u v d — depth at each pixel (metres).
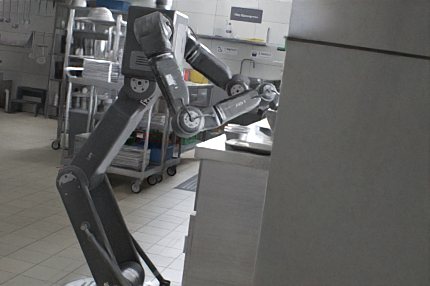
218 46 9.594
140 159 5.652
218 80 2.604
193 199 5.642
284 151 0.765
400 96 0.729
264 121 3.386
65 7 9.889
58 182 2.322
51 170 6.035
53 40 9.702
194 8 9.623
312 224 0.765
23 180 5.452
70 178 2.314
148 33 2.104
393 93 0.731
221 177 2.106
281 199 0.771
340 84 0.743
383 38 0.727
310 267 0.770
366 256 0.754
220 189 2.111
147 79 2.267
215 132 9.182
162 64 2.113
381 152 0.740
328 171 0.755
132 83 2.275
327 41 0.742
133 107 2.343
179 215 5.010
